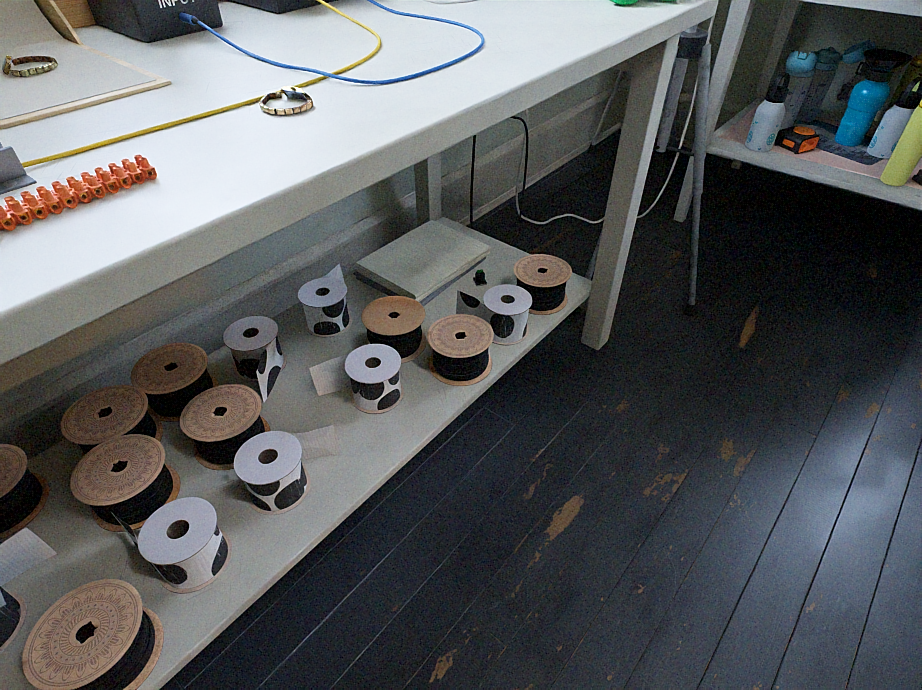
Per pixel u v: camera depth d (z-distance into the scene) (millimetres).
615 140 2324
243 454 884
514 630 918
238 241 431
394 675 870
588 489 1111
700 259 1696
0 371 988
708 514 1073
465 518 1063
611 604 949
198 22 715
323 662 883
